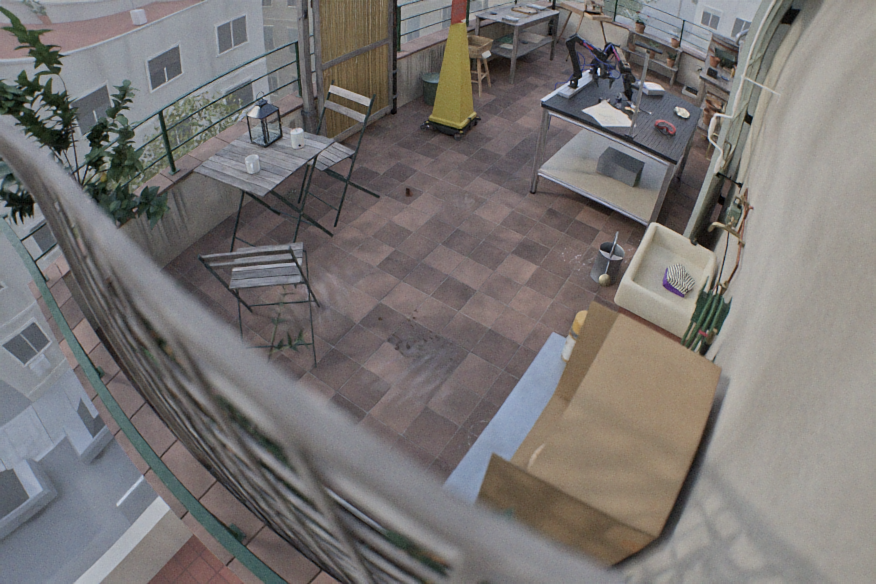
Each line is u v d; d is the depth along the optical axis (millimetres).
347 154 3073
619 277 3074
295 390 260
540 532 1098
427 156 3916
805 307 700
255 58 2926
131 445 1596
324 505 405
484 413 2415
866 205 572
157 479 1519
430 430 2346
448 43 3587
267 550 1402
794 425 539
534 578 198
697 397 1037
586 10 5176
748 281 1380
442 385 2520
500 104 4625
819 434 451
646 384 1065
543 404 1551
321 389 2475
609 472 922
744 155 2737
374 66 3747
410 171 3765
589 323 1292
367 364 2589
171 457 1593
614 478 912
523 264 3119
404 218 3382
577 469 929
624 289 2162
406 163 3839
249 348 277
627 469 924
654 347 1137
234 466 774
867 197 580
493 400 2466
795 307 765
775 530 436
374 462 235
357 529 452
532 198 3587
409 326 2766
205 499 1500
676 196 3748
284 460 698
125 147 1742
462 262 3113
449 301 2896
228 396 391
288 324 2746
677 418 1002
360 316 2802
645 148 2802
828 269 634
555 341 1721
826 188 767
